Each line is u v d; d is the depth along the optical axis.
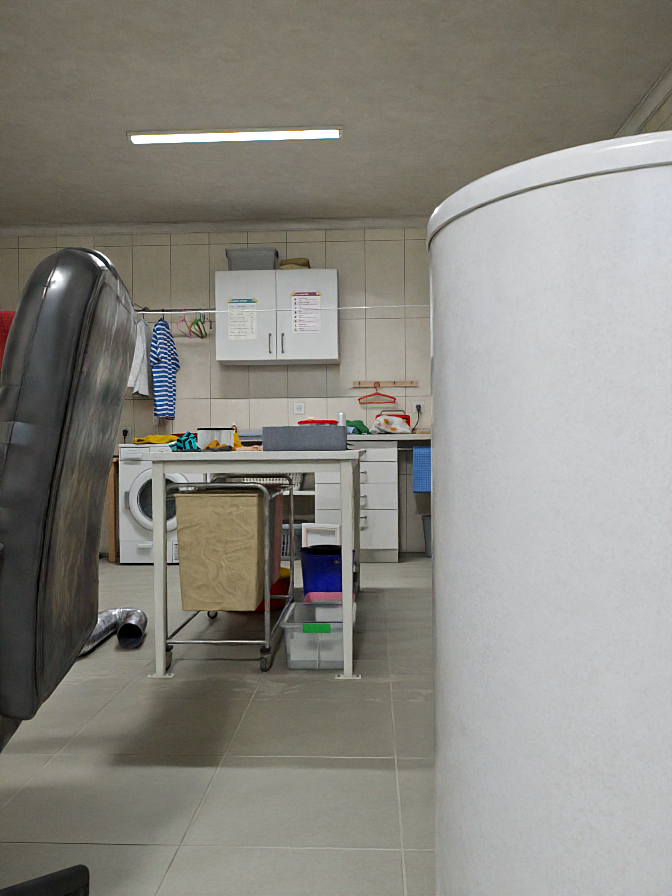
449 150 4.505
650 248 0.797
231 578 2.803
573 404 0.835
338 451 2.630
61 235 5.970
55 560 0.962
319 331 5.540
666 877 0.798
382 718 2.271
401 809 1.700
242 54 3.387
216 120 4.065
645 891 0.805
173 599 4.097
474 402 0.937
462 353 0.959
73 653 1.143
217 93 3.756
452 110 3.969
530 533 0.870
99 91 3.725
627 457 0.808
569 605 0.840
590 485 0.826
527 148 4.485
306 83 3.661
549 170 0.845
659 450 0.796
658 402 0.796
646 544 0.801
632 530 0.806
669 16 3.116
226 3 2.998
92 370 0.983
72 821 1.658
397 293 5.852
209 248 5.922
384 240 5.855
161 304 5.943
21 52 3.353
